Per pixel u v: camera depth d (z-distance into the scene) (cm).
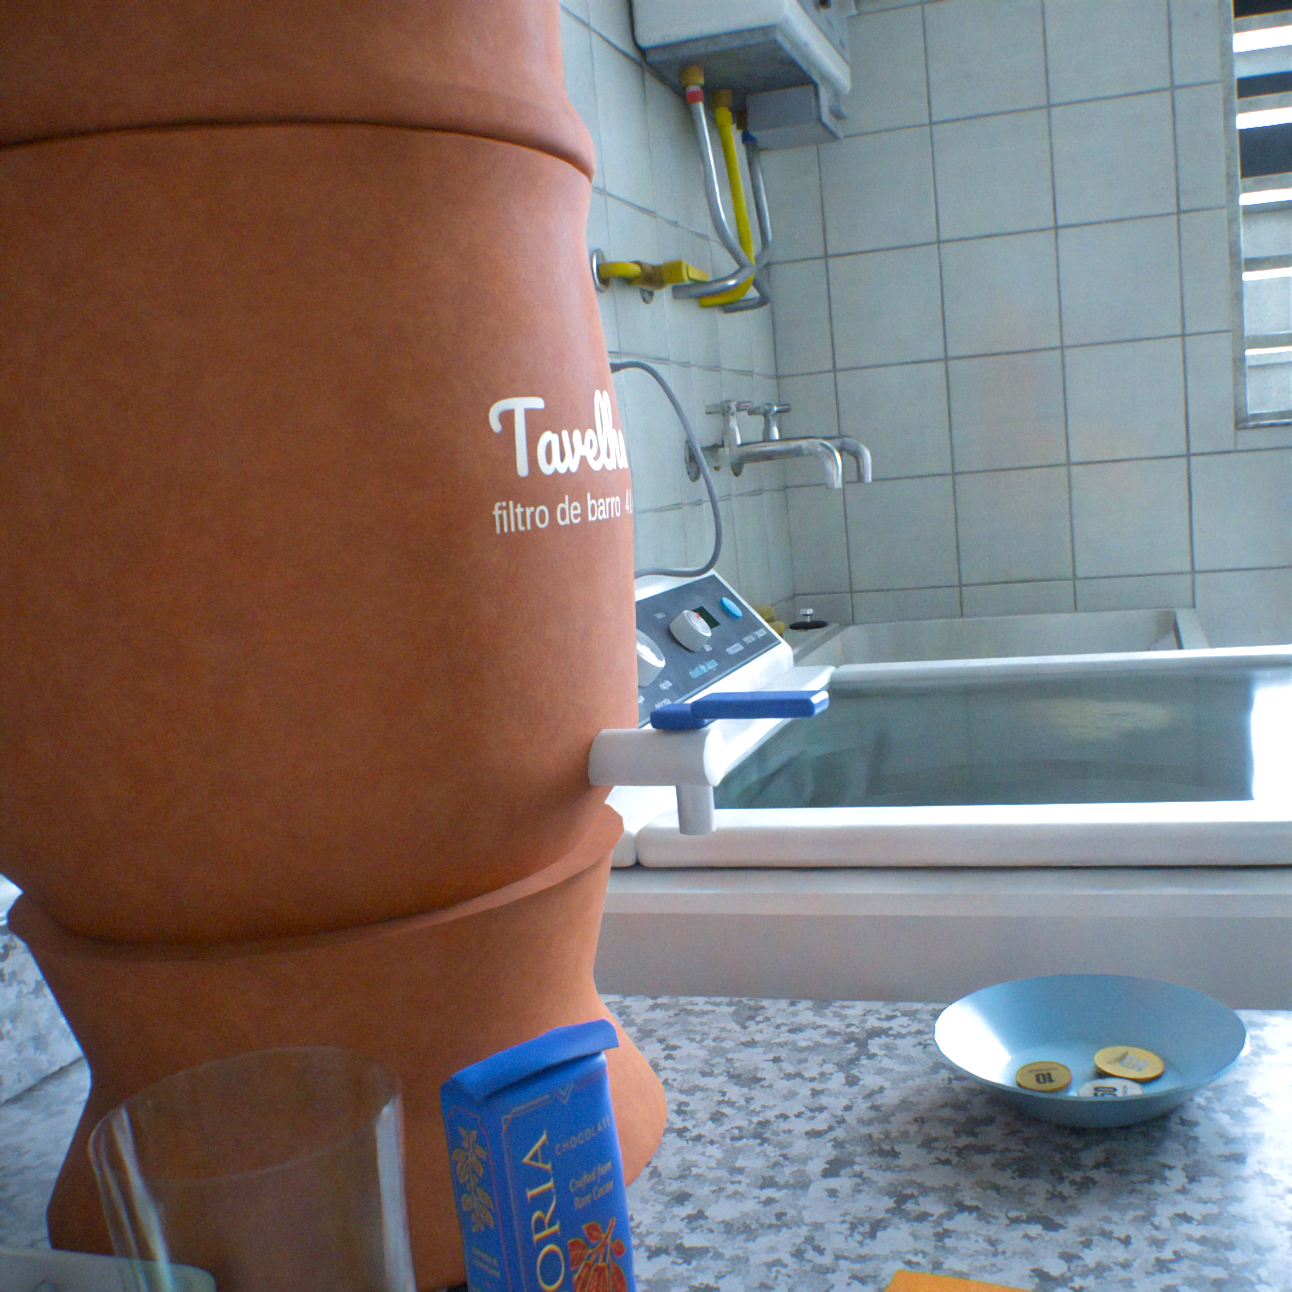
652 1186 46.2
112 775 36.9
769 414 170.4
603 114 133.8
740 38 139.9
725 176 174.2
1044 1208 42.6
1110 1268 39.2
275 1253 40.2
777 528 192.6
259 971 39.1
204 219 34.9
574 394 41.8
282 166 35.2
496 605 39.2
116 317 34.9
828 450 151.2
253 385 35.4
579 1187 29.6
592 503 42.3
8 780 38.3
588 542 42.2
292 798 37.2
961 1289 37.0
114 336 34.9
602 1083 30.1
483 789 39.6
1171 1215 41.5
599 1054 30.2
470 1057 42.8
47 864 38.6
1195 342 179.0
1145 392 181.9
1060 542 188.4
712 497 117.8
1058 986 54.8
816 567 198.7
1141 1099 44.6
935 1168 45.7
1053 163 180.0
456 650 38.5
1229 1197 42.2
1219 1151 45.0
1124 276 180.0
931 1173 45.4
